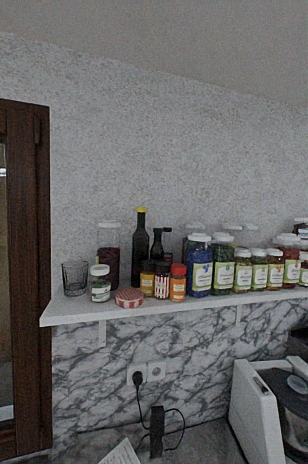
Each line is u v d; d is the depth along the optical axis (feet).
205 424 2.633
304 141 2.645
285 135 2.547
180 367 2.479
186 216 2.281
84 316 1.417
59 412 2.110
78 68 1.814
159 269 1.658
